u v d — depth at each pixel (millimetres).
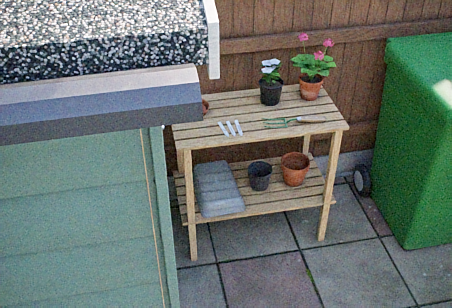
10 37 530
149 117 517
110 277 868
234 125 2400
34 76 549
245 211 2630
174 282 886
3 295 845
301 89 2534
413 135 2451
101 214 775
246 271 2706
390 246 2828
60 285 856
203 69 2655
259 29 2574
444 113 2123
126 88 513
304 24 2606
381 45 2770
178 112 520
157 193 752
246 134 2346
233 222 2979
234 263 2748
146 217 796
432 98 2197
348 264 2734
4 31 534
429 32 2732
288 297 2577
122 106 510
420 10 2685
